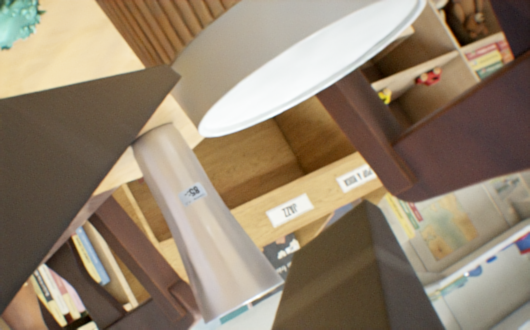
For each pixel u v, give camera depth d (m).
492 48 3.883
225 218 0.675
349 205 3.331
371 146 0.712
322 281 0.064
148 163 0.684
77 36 0.425
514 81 0.598
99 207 1.011
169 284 1.009
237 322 3.198
